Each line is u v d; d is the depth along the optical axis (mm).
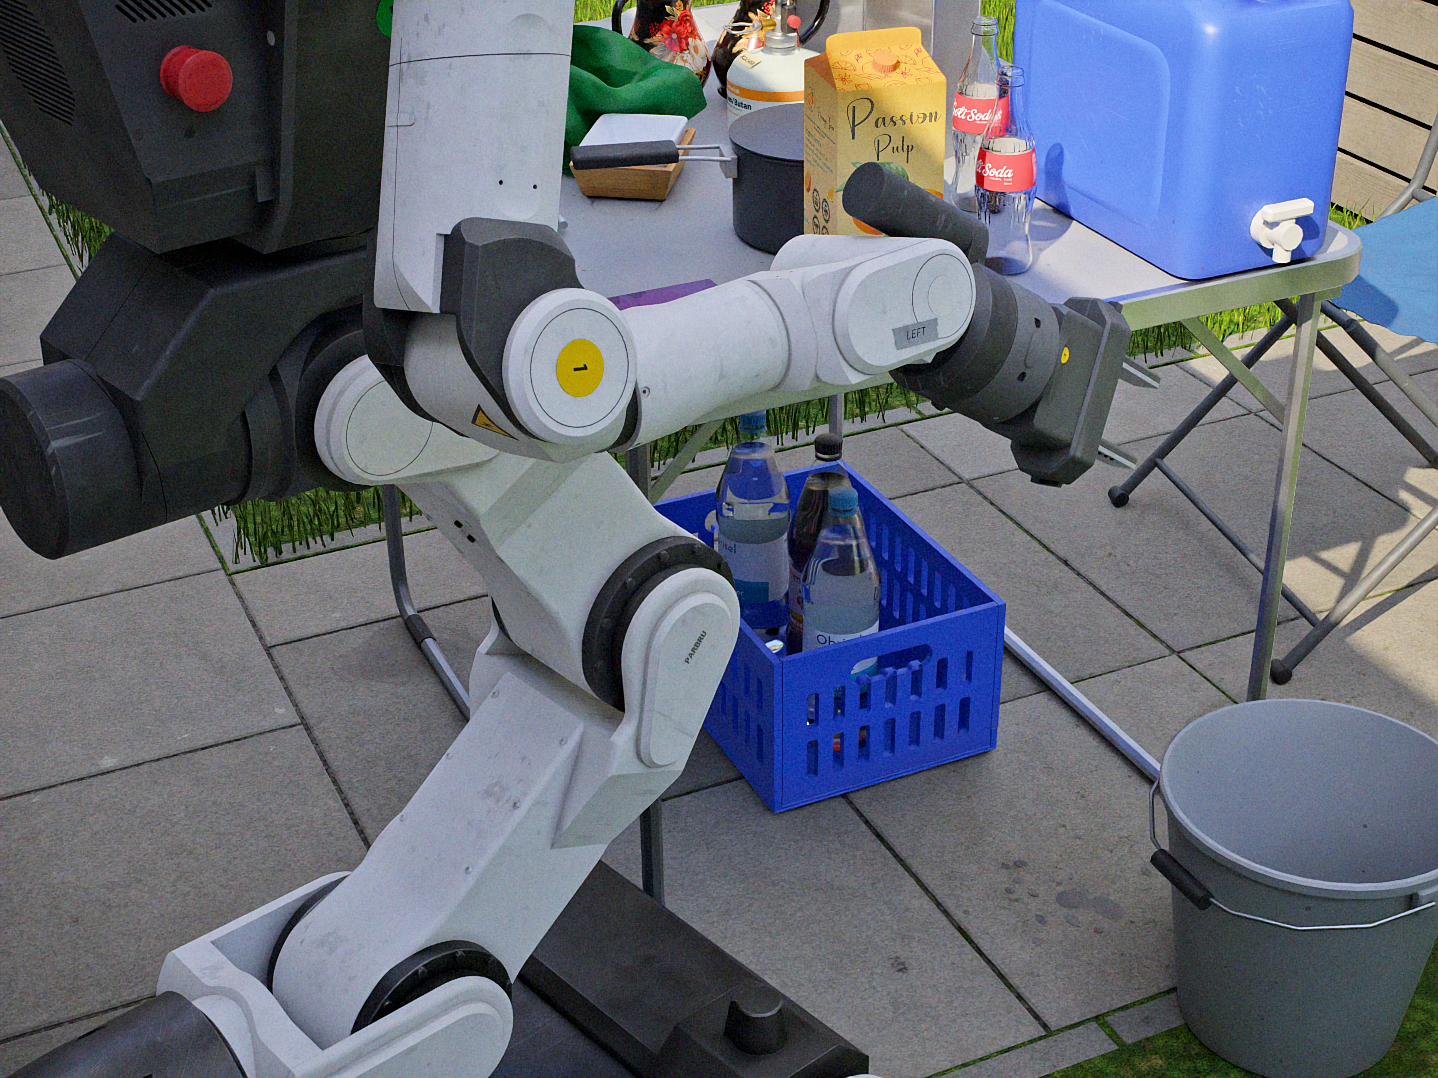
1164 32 1697
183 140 1120
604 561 1526
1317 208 1775
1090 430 1330
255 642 2585
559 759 1574
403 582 2614
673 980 1751
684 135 2007
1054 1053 1938
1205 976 1891
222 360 1227
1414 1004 1989
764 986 1657
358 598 2673
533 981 1770
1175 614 2615
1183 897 1880
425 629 2563
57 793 2314
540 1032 1729
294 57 1125
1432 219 2664
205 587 2703
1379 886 1736
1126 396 3169
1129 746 2333
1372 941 1784
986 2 5019
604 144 1823
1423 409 2365
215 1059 1458
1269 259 1779
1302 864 2038
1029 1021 1978
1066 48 1827
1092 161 1829
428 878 1575
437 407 1086
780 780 2233
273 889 2164
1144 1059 1931
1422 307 2465
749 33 2142
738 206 1843
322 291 1257
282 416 1279
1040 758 2349
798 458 3001
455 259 1007
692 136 2009
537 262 1021
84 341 1251
